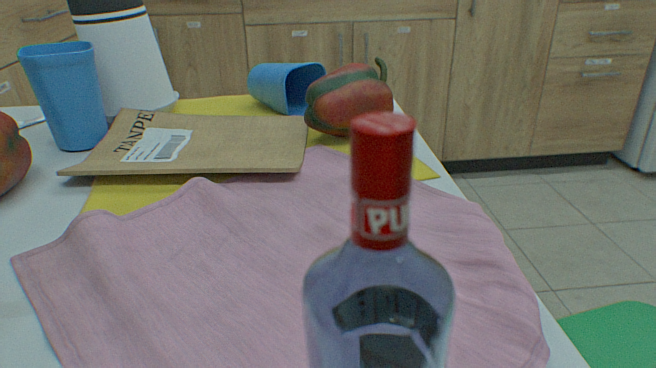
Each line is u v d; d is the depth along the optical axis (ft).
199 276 0.985
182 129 1.677
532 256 5.070
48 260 1.043
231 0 5.230
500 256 0.924
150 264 1.023
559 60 5.978
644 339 2.125
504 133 6.373
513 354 0.771
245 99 2.081
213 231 1.136
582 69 6.069
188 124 1.698
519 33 5.760
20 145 1.326
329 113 1.493
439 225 1.117
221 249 1.069
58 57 1.423
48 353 0.813
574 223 5.638
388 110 1.560
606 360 2.025
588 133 6.517
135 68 1.694
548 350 0.777
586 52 5.969
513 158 6.836
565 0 5.637
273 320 0.867
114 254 0.980
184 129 1.678
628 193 6.271
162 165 1.393
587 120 6.421
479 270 0.932
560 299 4.469
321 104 1.488
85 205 1.258
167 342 0.772
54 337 0.829
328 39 5.540
